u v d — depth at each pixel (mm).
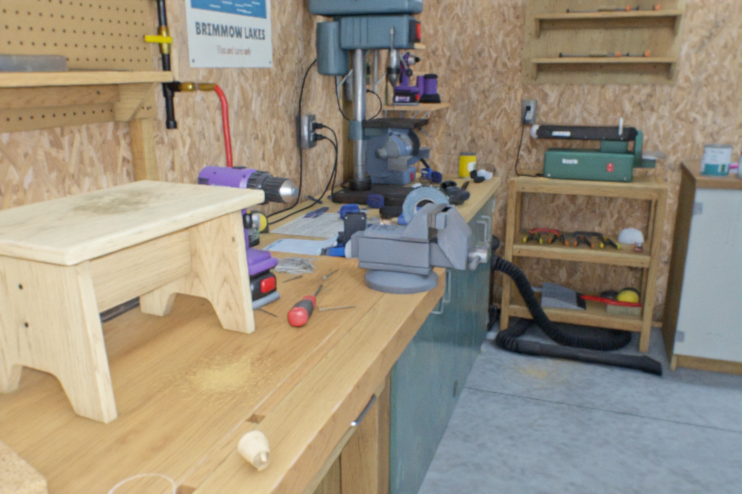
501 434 2367
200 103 1692
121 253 903
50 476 672
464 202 2286
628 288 3222
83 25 1232
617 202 3249
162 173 1568
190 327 1058
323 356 951
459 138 3439
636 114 3115
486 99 3339
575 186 2954
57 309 755
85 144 1323
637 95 3092
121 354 959
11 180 1162
